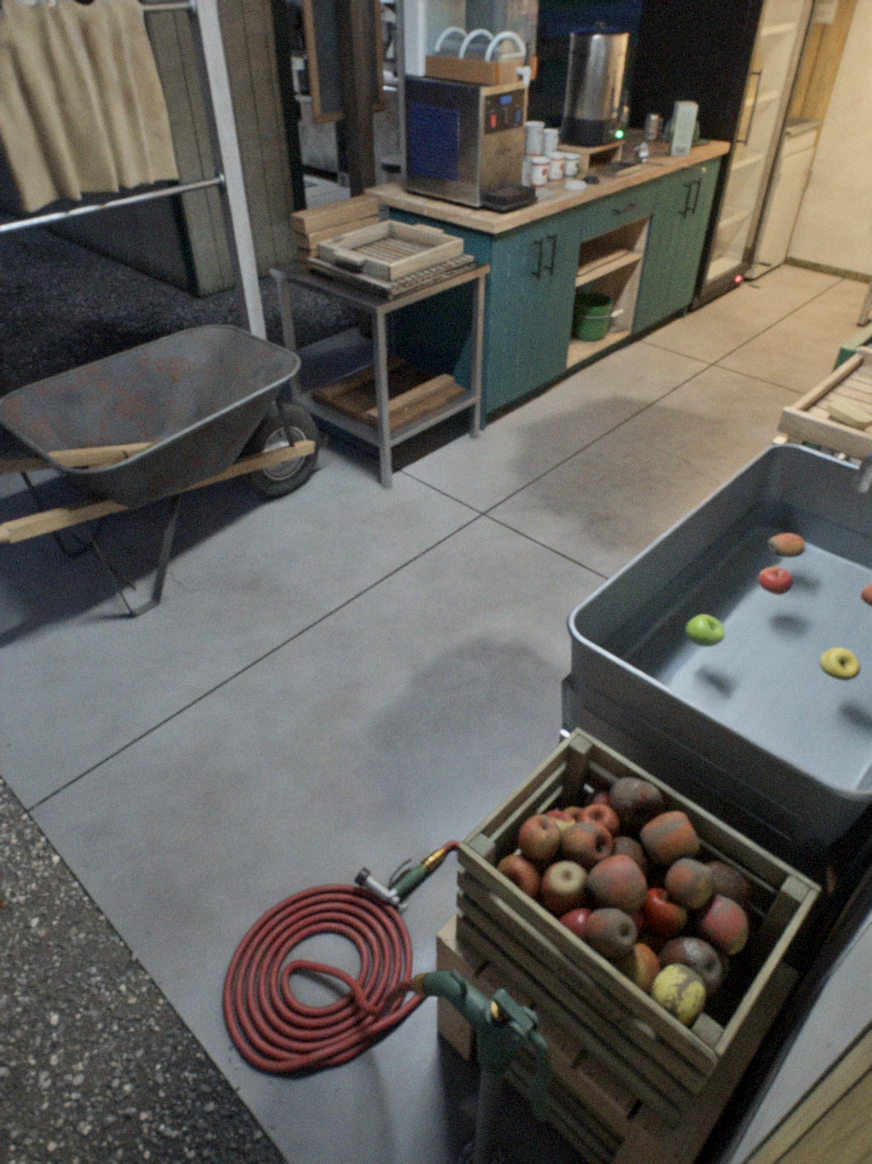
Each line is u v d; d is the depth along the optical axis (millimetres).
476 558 2893
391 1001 1332
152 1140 1516
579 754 1339
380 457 3177
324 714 2326
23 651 2539
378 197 3349
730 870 1210
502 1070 1058
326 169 7076
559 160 3365
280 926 1817
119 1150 1501
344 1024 1654
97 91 2412
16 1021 1685
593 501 3172
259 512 3131
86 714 2334
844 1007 790
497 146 3011
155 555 2922
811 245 5163
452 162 3065
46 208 5888
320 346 4359
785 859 1299
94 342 4447
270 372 2781
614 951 1072
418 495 3215
